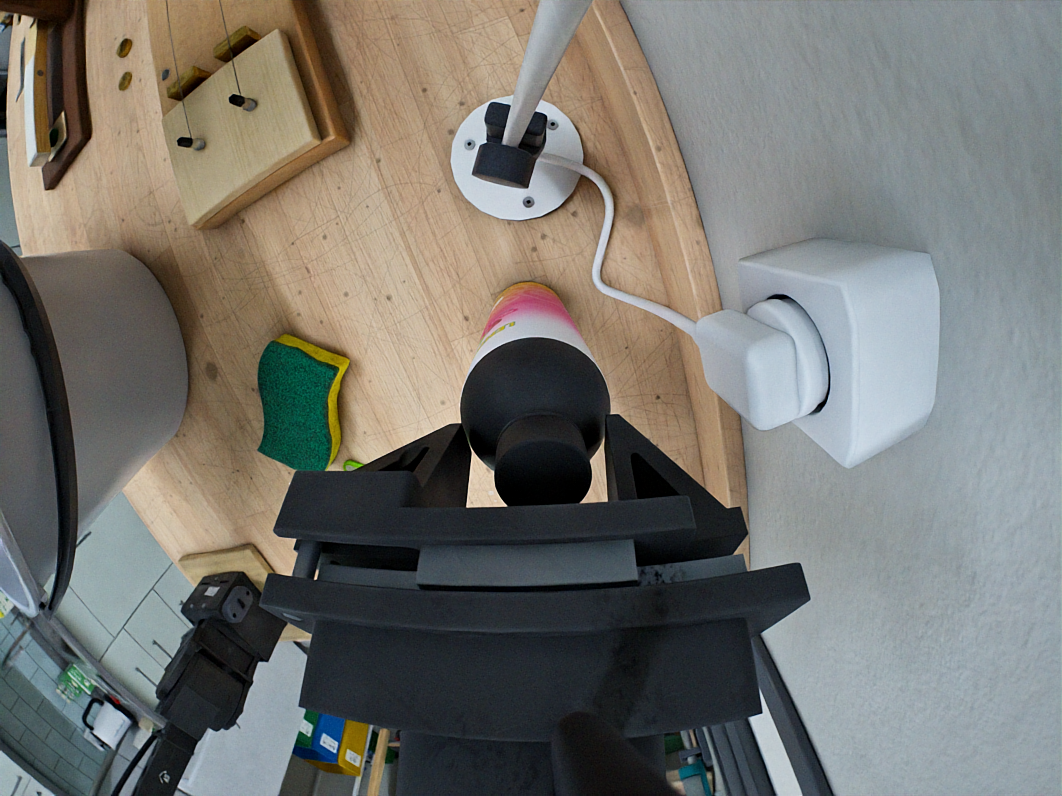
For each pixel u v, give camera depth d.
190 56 0.175
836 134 0.088
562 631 0.058
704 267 0.228
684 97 0.168
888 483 0.117
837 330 0.084
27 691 0.462
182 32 0.164
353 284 0.285
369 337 0.301
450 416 0.327
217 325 0.291
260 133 0.199
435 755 0.052
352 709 0.052
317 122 0.213
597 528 0.071
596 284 0.283
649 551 0.075
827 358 0.095
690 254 0.225
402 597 0.064
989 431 0.064
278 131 0.200
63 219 0.230
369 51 0.218
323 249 0.274
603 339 0.306
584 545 0.071
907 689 0.099
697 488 0.101
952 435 0.080
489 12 0.211
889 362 0.081
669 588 0.061
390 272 0.283
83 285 0.180
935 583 0.090
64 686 0.668
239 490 0.355
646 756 0.053
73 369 0.161
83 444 0.168
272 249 0.271
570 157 0.247
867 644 0.138
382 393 0.319
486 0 0.206
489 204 0.259
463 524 0.074
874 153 0.077
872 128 0.073
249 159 0.205
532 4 0.209
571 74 0.232
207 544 0.387
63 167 0.200
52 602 0.123
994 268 0.051
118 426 0.207
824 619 0.188
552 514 0.074
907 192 0.072
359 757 1.837
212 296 0.281
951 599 0.080
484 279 0.288
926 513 0.096
